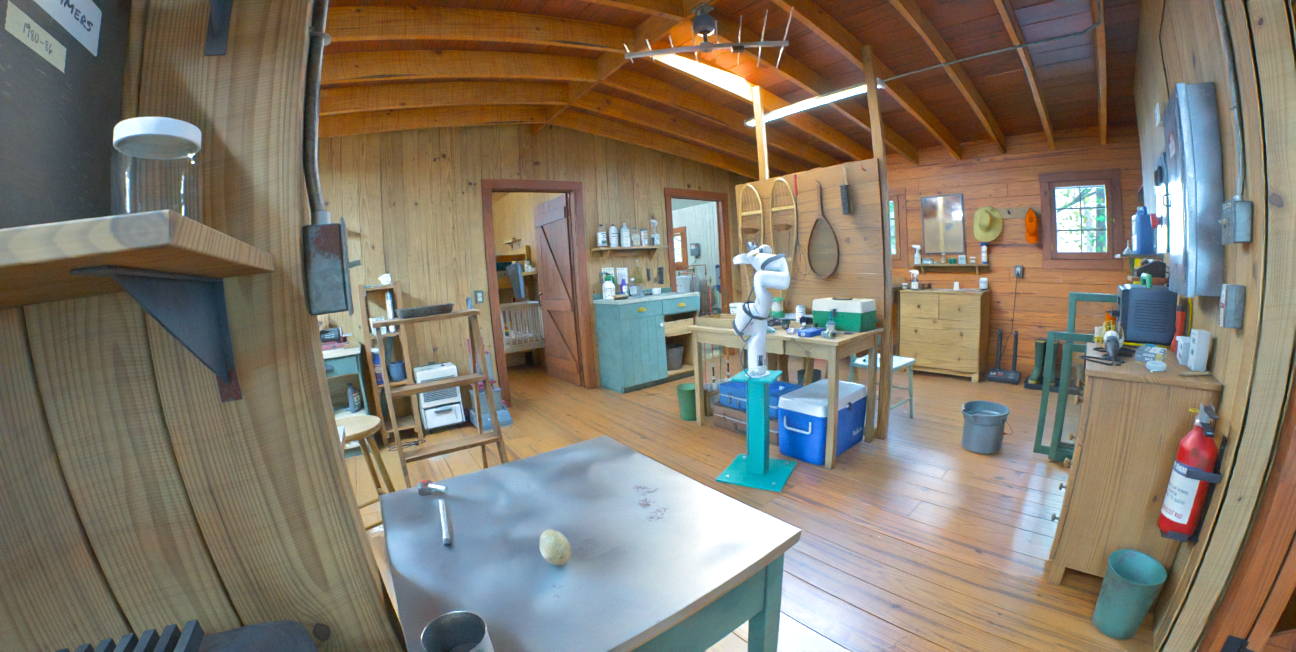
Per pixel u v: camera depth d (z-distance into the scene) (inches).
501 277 213.56
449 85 99.94
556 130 154.62
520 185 147.81
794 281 118.07
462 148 133.95
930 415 114.71
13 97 4.37
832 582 55.24
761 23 87.79
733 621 21.39
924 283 164.49
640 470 32.44
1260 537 19.02
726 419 119.87
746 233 126.58
